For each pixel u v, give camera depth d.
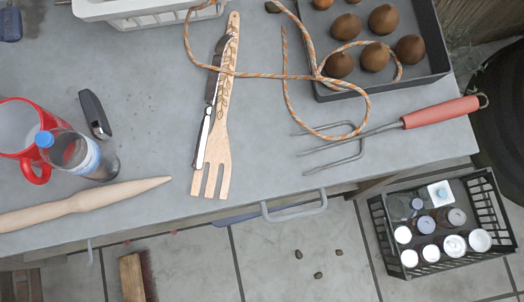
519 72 1.226
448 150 0.609
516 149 1.260
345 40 0.625
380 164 0.605
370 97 0.627
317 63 0.636
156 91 0.632
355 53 0.639
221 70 0.615
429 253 1.296
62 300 1.389
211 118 0.607
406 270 1.386
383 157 0.608
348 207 1.448
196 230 1.435
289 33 0.650
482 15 1.302
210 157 0.603
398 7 0.655
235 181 0.602
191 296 1.389
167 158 0.610
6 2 0.665
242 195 0.597
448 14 1.241
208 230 1.435
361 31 0.647
